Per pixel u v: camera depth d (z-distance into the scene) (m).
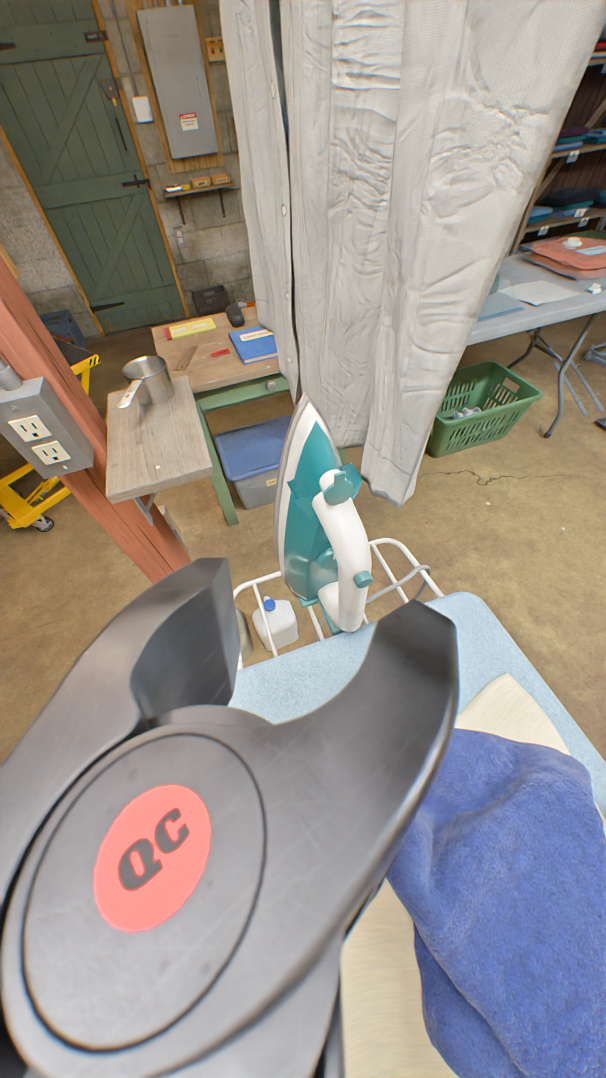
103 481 0.566
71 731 0.071
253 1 0.367
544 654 1.216
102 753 0.068
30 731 0.071
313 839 0.055
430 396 0.288
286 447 0.327
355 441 0.501
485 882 0.256
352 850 0.054
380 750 0.067
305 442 0.301
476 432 1.784
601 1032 0.209
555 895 0.242
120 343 3.156
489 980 0.229
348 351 0.404
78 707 0.075
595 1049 0.207
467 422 1.680
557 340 2.539
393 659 0.089
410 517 1.640
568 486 1.677
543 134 0.171
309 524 0.345
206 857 0.054
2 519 1.702
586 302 1.238
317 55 0.287
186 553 0.919
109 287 3.026
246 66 0.408
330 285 0.365
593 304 1.241
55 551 1.694
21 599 1.539
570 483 1.687
